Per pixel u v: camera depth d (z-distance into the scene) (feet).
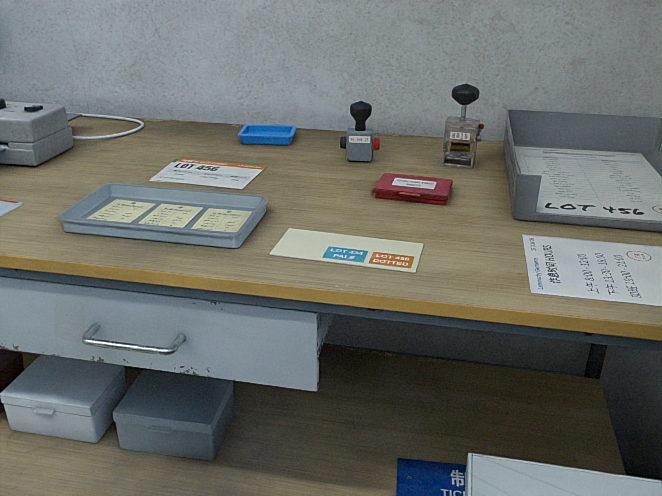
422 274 2.315
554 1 3.510
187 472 3.455
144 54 4.103
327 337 4.769
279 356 2.458
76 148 3.619
